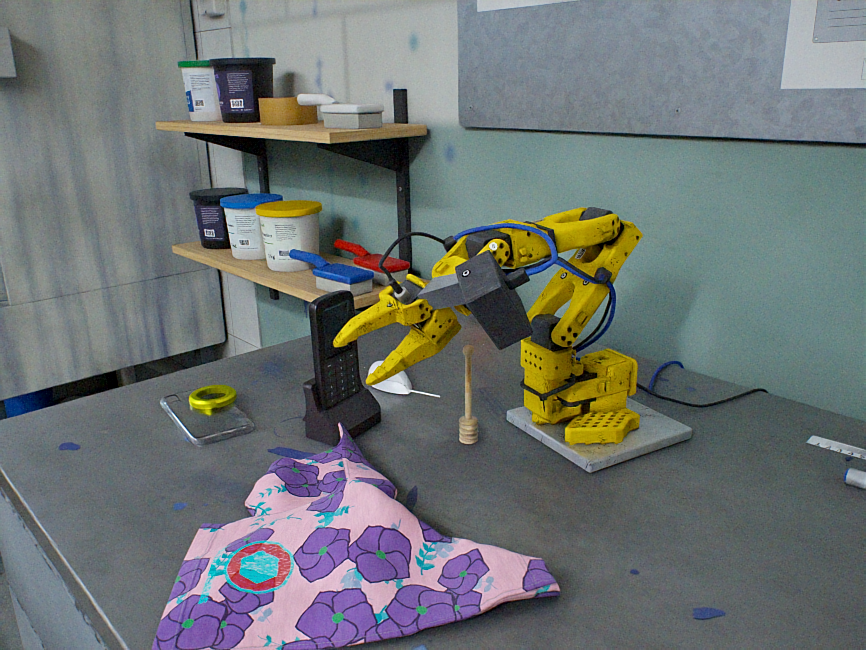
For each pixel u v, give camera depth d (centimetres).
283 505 67.4
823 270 86.5
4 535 85.9
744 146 90.1
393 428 84.4
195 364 235.7
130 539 65.0
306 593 56.0
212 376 100.7
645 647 51.3
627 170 103.1
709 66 89.6
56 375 181.8
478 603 54.0
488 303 57.4
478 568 57.1
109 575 60.3
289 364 104.3
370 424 84.1
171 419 88.1
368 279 130.0
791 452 76.9
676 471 73.8
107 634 55.5
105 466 77.6
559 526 65.3
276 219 143.1
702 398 90.1
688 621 53.6
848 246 83.9
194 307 201.9
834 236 84.7
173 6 180.9
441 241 69.9
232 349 212.3
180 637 52.3
